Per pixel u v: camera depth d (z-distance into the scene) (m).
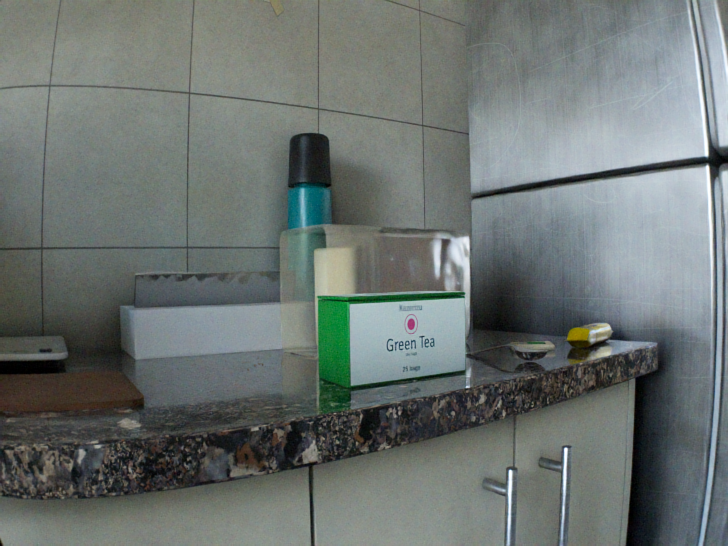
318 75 1.038
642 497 0.800
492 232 1.098
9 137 0.719
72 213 0.787
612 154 0.860
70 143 0.784
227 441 0.378
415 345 0.555
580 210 0.919
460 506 0.551
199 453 0.366
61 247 0.776
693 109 0.725
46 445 0.306
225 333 0.765
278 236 0.989
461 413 0.499
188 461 0.361
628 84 0.826
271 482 0.438
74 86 0.785
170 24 0.877
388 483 0.501
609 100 0.860
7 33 0.700
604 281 0.878
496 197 1.088
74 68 0.784
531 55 1.002
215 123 0.925
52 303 0.766
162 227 0.872
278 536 0.439
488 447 0.573
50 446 0.307
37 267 0.752
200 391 0.504
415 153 1.163
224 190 0.933
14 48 0.714
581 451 0.669
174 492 0.392
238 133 0.948
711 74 0.690
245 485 0.425
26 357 0.536
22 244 0.737
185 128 0.895
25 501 0.323
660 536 0.763
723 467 0.671
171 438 0.355
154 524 0.382
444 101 1.212
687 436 0.736
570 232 0.937
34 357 0.542
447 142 1.214
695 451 0.721
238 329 0.776
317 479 0.461
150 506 0.381
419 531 0.521
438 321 0.570
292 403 0.459
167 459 0.353
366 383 0.527
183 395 0.484
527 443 0.608
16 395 0.406
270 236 0.980
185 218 0.894
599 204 0.885
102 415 0.396
